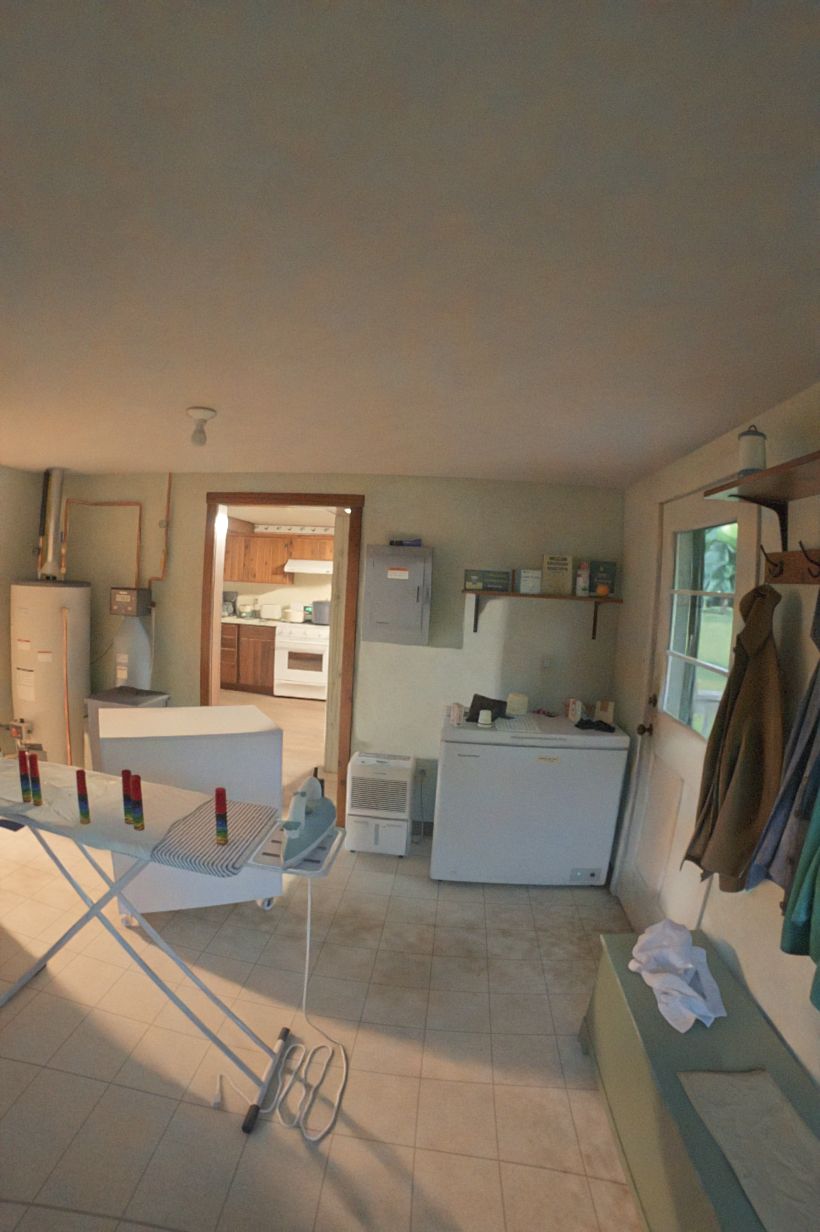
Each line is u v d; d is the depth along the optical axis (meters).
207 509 3.290
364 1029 1.579
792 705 1.257
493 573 2.979
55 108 0.520
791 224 0.634
